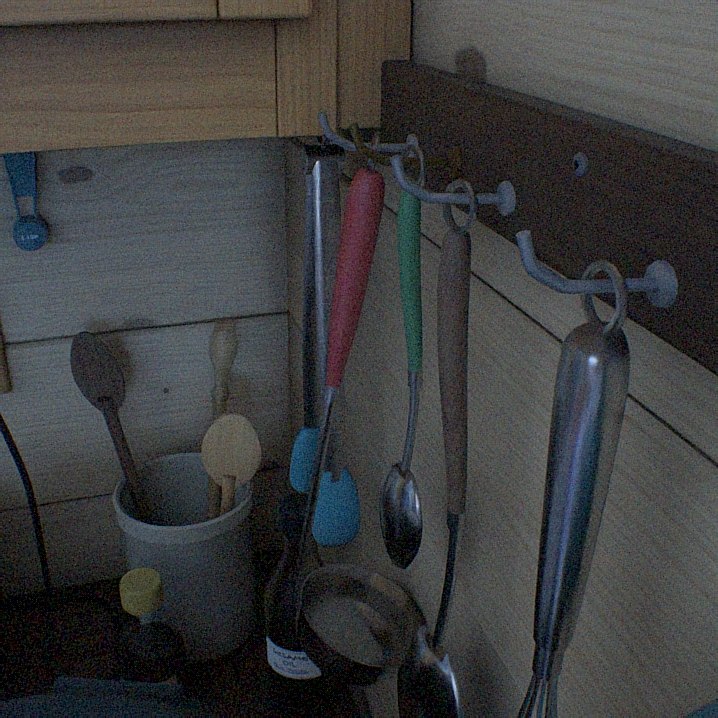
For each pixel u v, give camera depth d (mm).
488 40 329
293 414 804
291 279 737
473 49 342
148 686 406
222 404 725
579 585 245
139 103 373
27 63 352
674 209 208
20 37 347
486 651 408
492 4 321
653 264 217
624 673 287
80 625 770
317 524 523
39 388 728
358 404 577
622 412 221
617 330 215
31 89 357
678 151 208
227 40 372
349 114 407
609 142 232
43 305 699
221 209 710
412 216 333
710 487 233
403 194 331
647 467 262
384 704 606
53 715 358
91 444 765
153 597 618
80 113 367
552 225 267
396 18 394
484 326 366
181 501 779
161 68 369
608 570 291
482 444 383
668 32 226
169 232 705
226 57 375
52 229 675
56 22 331
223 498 689
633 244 227
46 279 690
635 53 241
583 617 311
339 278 390
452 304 300
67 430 752
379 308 506
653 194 216
